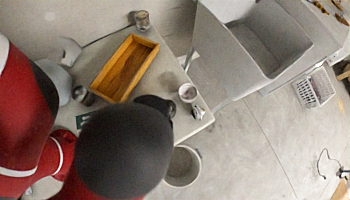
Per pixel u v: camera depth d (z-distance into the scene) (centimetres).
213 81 143.3
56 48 51.5
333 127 136.1
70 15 44.9
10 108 12.5
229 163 115.7
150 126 11.1
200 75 144.5
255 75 51.3
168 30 89.5
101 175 8.5
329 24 58.6
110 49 61.6
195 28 74.9
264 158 118.5
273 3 71.6
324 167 114.9
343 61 177.1
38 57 49.2
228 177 111.0
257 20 89.4
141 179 9.2
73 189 9.1
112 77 55.6
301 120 136.0
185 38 108.2
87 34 58.3
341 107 150.5
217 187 107.3
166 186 105.3
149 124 11.2
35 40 42.1
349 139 130.7
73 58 56.4
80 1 42.8
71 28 50.2
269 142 124.6
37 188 36.2
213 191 105.9
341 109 149.0
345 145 126.8
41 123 18.1
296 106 142.1
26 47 41.0
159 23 79.4
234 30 95.9
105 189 8.5
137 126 10.1
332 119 140.7
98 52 60.6
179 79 58.8
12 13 27.1
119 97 52.9
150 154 9.7
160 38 65.8
